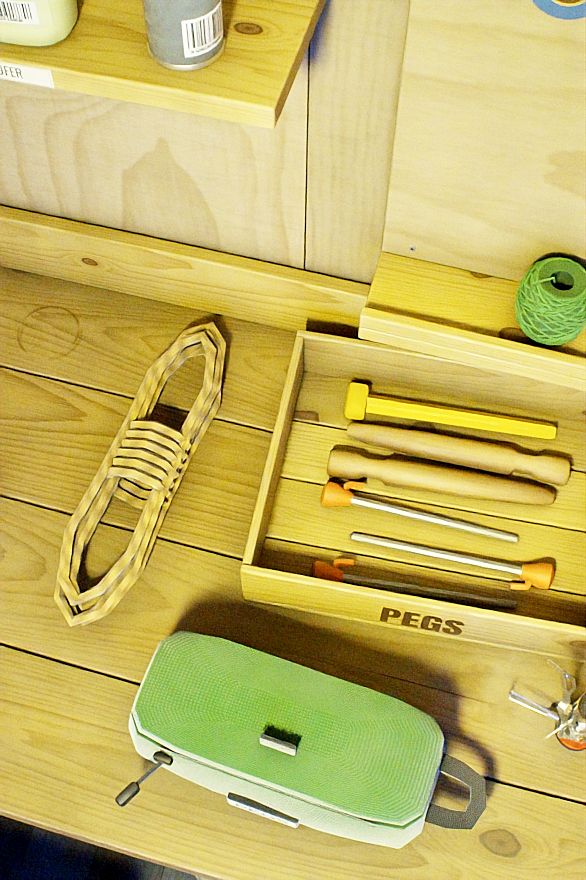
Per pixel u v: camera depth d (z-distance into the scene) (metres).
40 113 0.980
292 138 0.923
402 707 0.833
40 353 1.128
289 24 0.711
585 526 1.022
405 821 0.795
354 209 0.981
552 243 0.927
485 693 0.948
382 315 0.939
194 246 1.095
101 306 1.159
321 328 1.123
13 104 0.978
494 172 0.873
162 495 1.002
